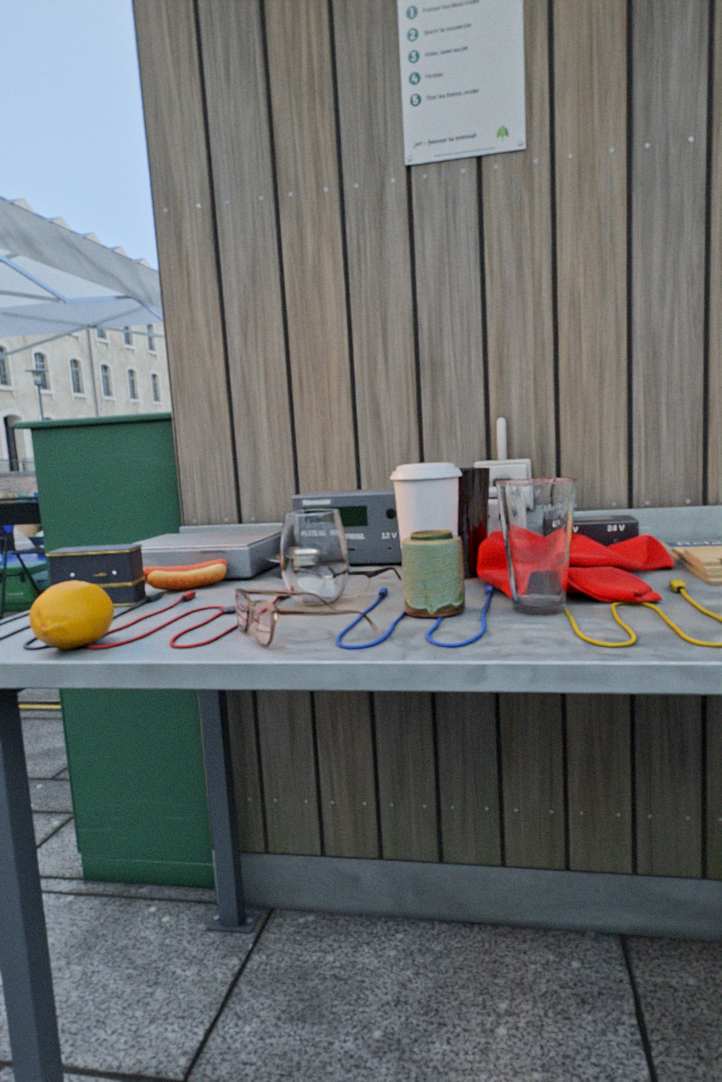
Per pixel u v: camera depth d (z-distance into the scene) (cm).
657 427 130.3
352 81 131.7
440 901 152.2
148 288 464.0
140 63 138.5
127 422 155.9
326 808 153.9
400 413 138.7
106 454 157.8
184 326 144.4
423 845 150.9
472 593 96.7
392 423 139.3
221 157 138.2
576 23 123.6
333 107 133.0
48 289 367.4
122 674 74.1
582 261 128.7
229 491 147.7
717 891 140.7
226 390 144.8
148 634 83.9
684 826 139.9
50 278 519.0
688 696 136.2
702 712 136.7
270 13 132.7
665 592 90.6
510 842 147.2
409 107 130.1
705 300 126.4
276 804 156.1
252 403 144.0
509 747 144.3
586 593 86.6
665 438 130.3
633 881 143.6
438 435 138.0
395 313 136.2
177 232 141.9
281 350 141.4
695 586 93.1
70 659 75.7
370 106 131.7
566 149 126.6
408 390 137.8
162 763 166.4
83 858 174.3
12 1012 90.7
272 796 156.0
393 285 135.5
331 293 137.9
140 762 167.4
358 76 131.4
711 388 127.7
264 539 123.7
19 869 88.0
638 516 131.7
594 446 132.9
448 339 135.0
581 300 129.7
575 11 123.3
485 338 134.3
